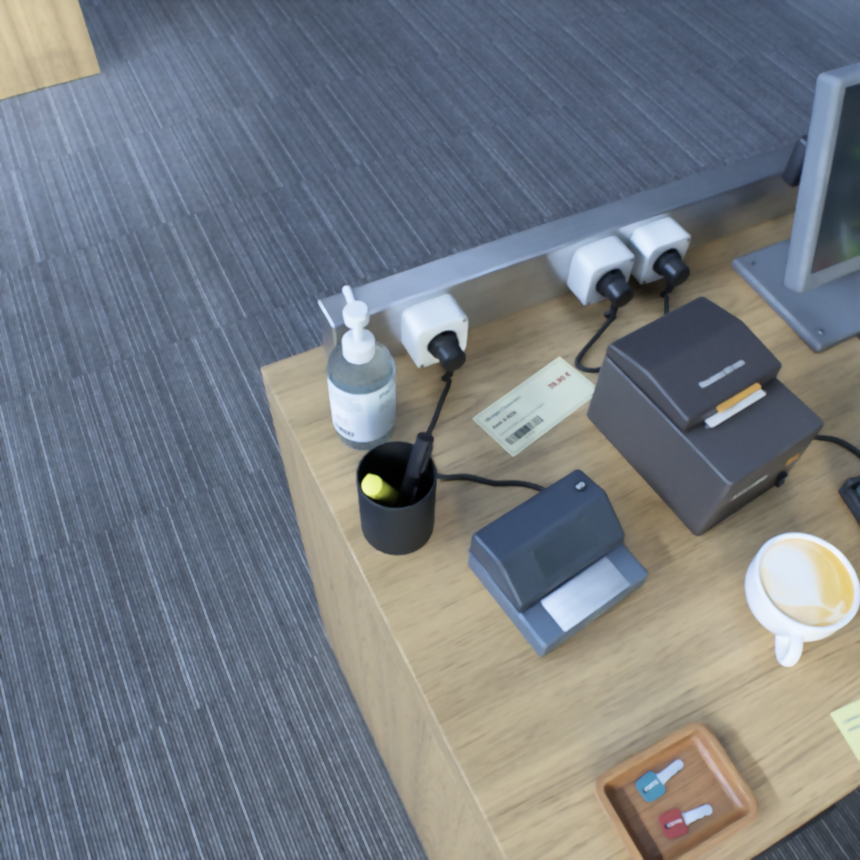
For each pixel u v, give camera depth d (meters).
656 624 0.802
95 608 1.756
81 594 1.774
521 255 0.963
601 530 0.791
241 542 1.858
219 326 2.234
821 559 0.778
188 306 2.275
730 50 3.136
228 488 1.939
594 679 0.769
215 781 1.559
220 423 2.047
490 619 0.801
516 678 0.768
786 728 0.744
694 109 2.889
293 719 1.632
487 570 0.782
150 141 2.709
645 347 0.822
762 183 1.070
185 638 1.723
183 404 2.078
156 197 2.542
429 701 0.754
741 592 0.823
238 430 2.036
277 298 2.299
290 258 2.393
